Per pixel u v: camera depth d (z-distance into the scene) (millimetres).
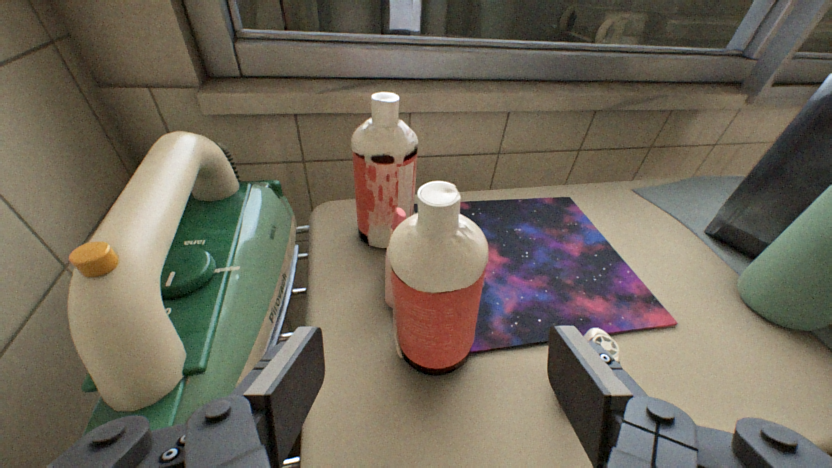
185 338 191
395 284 194
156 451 70
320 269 317
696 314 313
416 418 225
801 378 272
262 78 428
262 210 293
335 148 473
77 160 330
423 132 487
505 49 486
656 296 326
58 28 322
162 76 376
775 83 626
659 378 262
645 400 75
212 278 224
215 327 200
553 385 112
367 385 239
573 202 432
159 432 75
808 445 63
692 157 652
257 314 249
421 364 235
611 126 558
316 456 205
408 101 433
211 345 193
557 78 519
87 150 344
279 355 97
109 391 158
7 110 264
